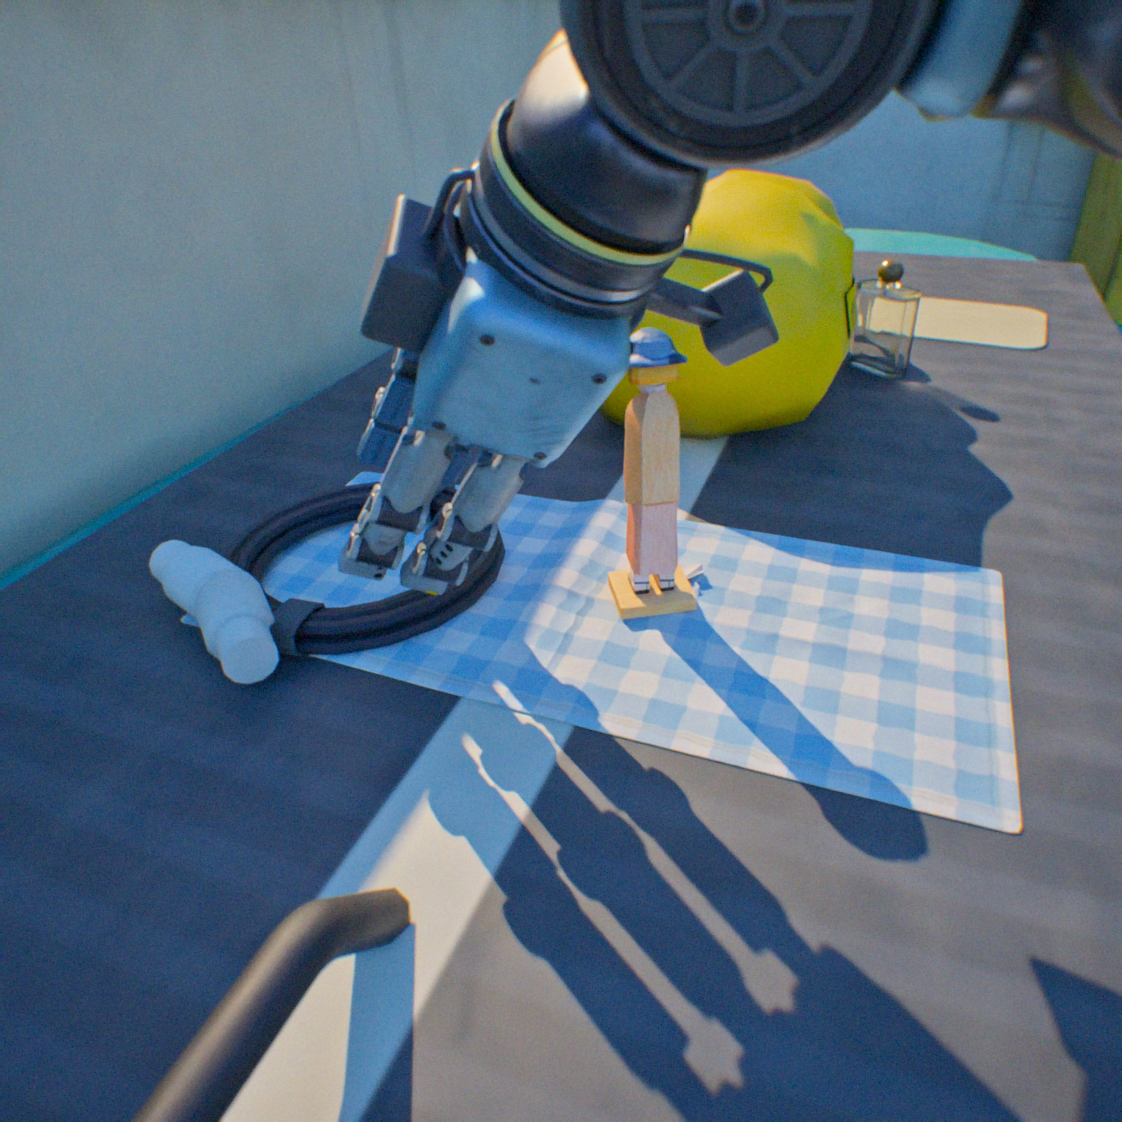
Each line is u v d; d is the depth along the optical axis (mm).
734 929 260
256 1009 203
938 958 248
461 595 406
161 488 571
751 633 384
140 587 441
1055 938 251
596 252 216
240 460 570
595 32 163
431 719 347
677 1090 221
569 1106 219
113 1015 244
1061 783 302
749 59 162
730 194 563
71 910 275
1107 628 377
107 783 323
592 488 512
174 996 248
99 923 270
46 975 255
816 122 173
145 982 252
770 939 257
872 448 543
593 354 235
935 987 241
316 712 353
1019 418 574
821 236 528
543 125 194
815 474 516
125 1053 234
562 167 195
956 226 1920
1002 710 335
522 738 335
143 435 668
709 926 262
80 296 593
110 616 419
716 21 155
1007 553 432
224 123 687
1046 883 268
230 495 526
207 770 327
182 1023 241
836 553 438
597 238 221
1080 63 145
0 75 510
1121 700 337
